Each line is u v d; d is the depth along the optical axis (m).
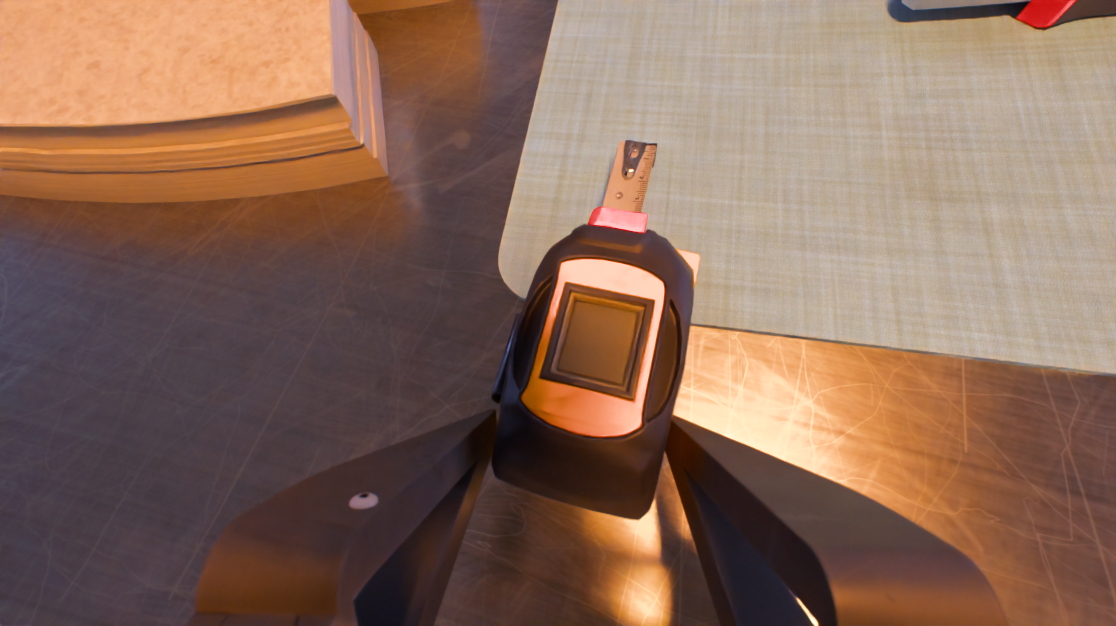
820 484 0.087
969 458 0.161
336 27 0.211
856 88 0.222
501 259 0.204
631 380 0.111
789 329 0.180
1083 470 0.158
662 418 0.110
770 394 0.175
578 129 0.229
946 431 0.165
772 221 0.199
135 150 0.207
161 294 0.217
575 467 0.110
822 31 0.238
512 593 0.157
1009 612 0.145
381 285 0.208
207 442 0.188
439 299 0.203
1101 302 0.174
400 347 0.196
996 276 0.181
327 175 0.226
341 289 0.209
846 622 0.061
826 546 0.067
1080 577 0.147
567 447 0.109
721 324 0.184
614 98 0.234
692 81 0.234
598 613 0.153
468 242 0.213
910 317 0.178
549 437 0.110
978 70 0.219
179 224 0.232
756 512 0.082
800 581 0.069
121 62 0.206
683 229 0.202
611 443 0.108
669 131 0.223
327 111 0.197
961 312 0.177
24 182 0.233
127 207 0.239
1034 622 0.144
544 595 0.156
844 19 0.239
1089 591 0.146
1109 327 0.171
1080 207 0.189
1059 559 0.149
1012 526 0.153
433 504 0.097
